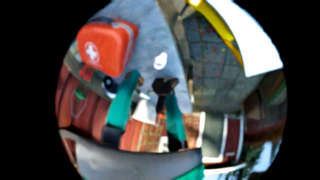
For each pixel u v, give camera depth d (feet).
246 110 4.434
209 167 6.329
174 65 0.739
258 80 2.271
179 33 1.586
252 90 3.293
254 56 0.425
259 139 3.548
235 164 4.779
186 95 1.290
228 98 5.437
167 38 0.458
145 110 1.795
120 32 0.231
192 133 9.184
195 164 0.168
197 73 4.071
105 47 0.276
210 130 8.645
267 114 1.502
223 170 4.596
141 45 0.537
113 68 0.503
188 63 2.674
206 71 3.724
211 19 0.874
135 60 0.732
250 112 3.811
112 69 0.517
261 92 2.228
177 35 1.666
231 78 3.444
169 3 0.586
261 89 2.200
